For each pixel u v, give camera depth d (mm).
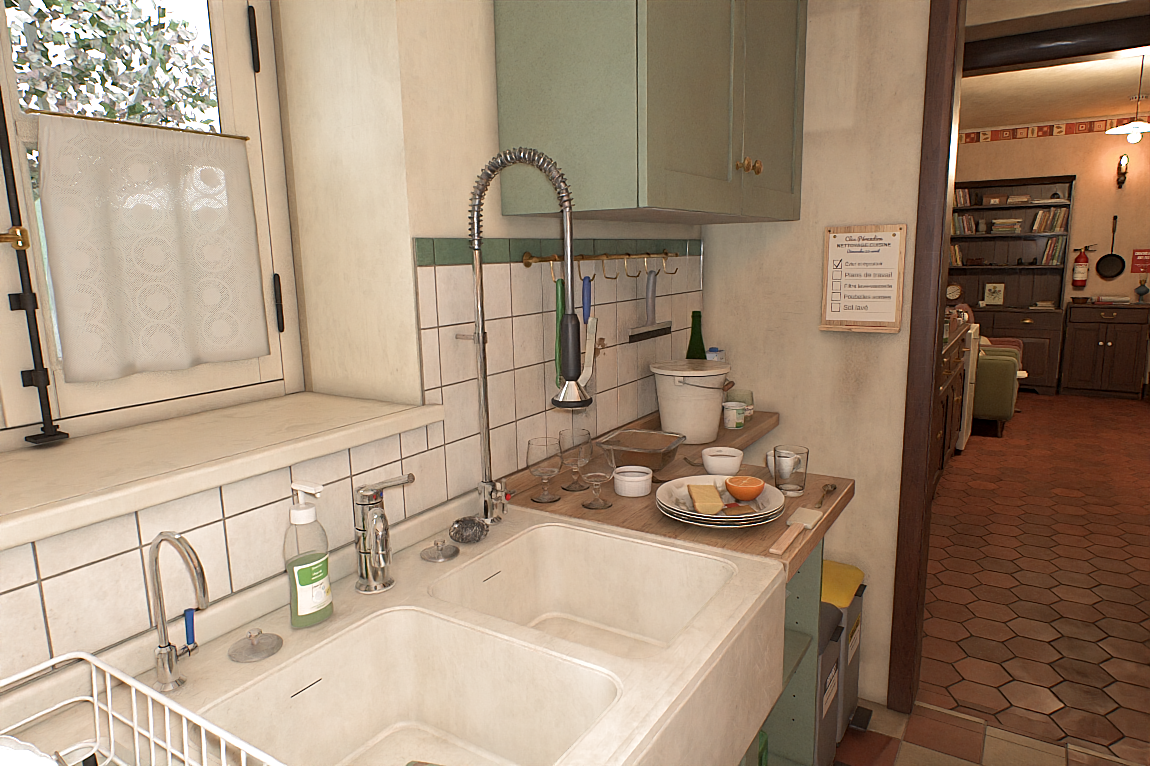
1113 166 6579
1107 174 6611
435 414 1320
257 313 1363
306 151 1383
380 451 1245
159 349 1221
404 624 1082
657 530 1356
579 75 1335
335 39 1294
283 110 1399
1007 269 7138
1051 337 6719
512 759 999
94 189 1109
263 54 1362
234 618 1020
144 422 1233
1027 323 6803
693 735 900
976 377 4842
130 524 905
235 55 1314
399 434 1283
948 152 1939
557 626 1370
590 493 1572
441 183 1331
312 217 1404
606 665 918
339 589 1145
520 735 987
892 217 2037
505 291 1501
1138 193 6515
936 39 1899
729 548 1267
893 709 2248
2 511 807
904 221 2023
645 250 2009
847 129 2062
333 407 1329
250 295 1343
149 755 770
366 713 1046
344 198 1348
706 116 1514
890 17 1959
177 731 808
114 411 1191
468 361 1420
